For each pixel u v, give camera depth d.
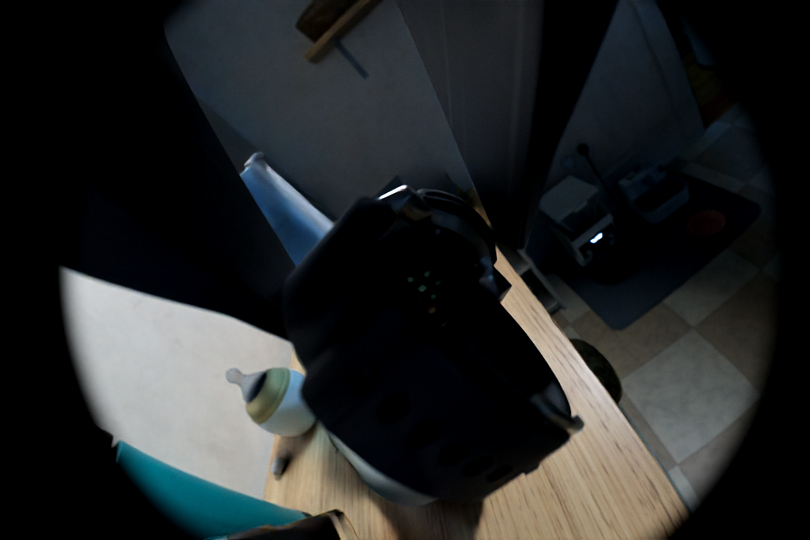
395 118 1.136
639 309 1.080
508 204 0.070
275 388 0.361
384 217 0.072
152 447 0.314
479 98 0.061
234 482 0.367
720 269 0.960
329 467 0.321
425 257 0.083
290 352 0.612
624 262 1.226
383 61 1.034
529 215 0.068
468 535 0.193
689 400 0.810
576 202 1.123
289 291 0.054
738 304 0.858
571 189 1.187
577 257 1.311
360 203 0.057
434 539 0.205
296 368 0.526
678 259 1.086
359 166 1.201
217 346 0.485
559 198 1.201
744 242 0.944
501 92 0.053
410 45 1.022
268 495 0.355
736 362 0.774
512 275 0.326
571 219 1.328
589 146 1.300
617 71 1.162
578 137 1.280
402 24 0.985
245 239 0.055
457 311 0.097
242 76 0.979
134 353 0.366
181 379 0.401
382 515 0.244
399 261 0.082
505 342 0.094
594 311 1.194
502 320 0.096
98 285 0.373
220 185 0.057
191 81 0.951
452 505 0.214
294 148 1.128
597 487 0.166
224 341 0.502
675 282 1.045
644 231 1.259
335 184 1.219
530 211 0.067
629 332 1.060
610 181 1.390
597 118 1.250
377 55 1.022
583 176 1.375
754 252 0.900
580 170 1.358
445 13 0.056
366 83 1.061
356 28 0.969
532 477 0.193
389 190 1.103
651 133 1.310
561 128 0.053
